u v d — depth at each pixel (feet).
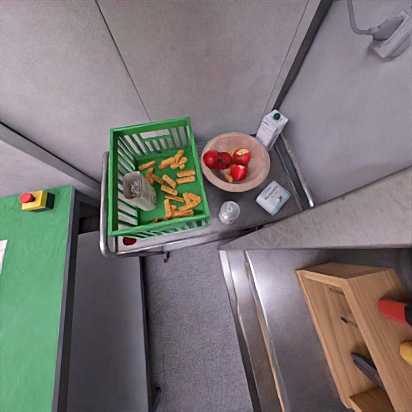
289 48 1.839
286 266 1.060
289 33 1.696
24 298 1.733
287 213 2.219
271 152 2.570
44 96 1.800
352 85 1.542
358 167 1.633
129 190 1.863
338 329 0.908
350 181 1.746
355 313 0.669
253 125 2.936
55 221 2.025
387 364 0.585
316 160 2.165
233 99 2.327
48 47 1.434
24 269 1.833
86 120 2.180
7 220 2.035
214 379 3.655
